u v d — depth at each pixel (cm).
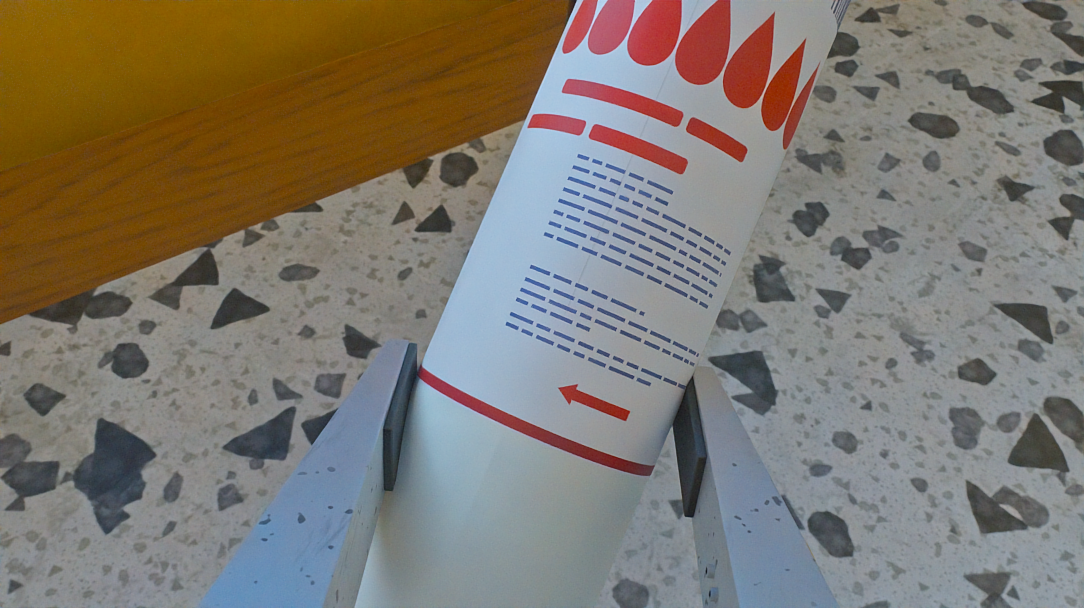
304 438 37.0
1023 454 38.9
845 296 43.7
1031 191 49.1
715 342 41.5
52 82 48.7
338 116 49.4
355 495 16.3
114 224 43.6
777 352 41.3
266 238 43.4
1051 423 40.0
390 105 50.3
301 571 14.6
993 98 53.9
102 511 34.6
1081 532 36.9
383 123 49.3
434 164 47.3
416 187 46.2
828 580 34.9
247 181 46.0
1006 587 35.2
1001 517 37.0
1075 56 57.1
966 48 56.8
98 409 37.2
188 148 47.1
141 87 51.9
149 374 38.4
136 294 40.9
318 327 40.4
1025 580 35.4
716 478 17.5
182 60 52.1
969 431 39.5
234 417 37.4
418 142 48.6
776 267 44.5
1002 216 47.8
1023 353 42.3
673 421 21.8
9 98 48.0
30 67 47.4
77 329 39.5
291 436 37.0
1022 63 56.2
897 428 39.3
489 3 62.4
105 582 32.9
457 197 45.9
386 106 50.2
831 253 45.3
